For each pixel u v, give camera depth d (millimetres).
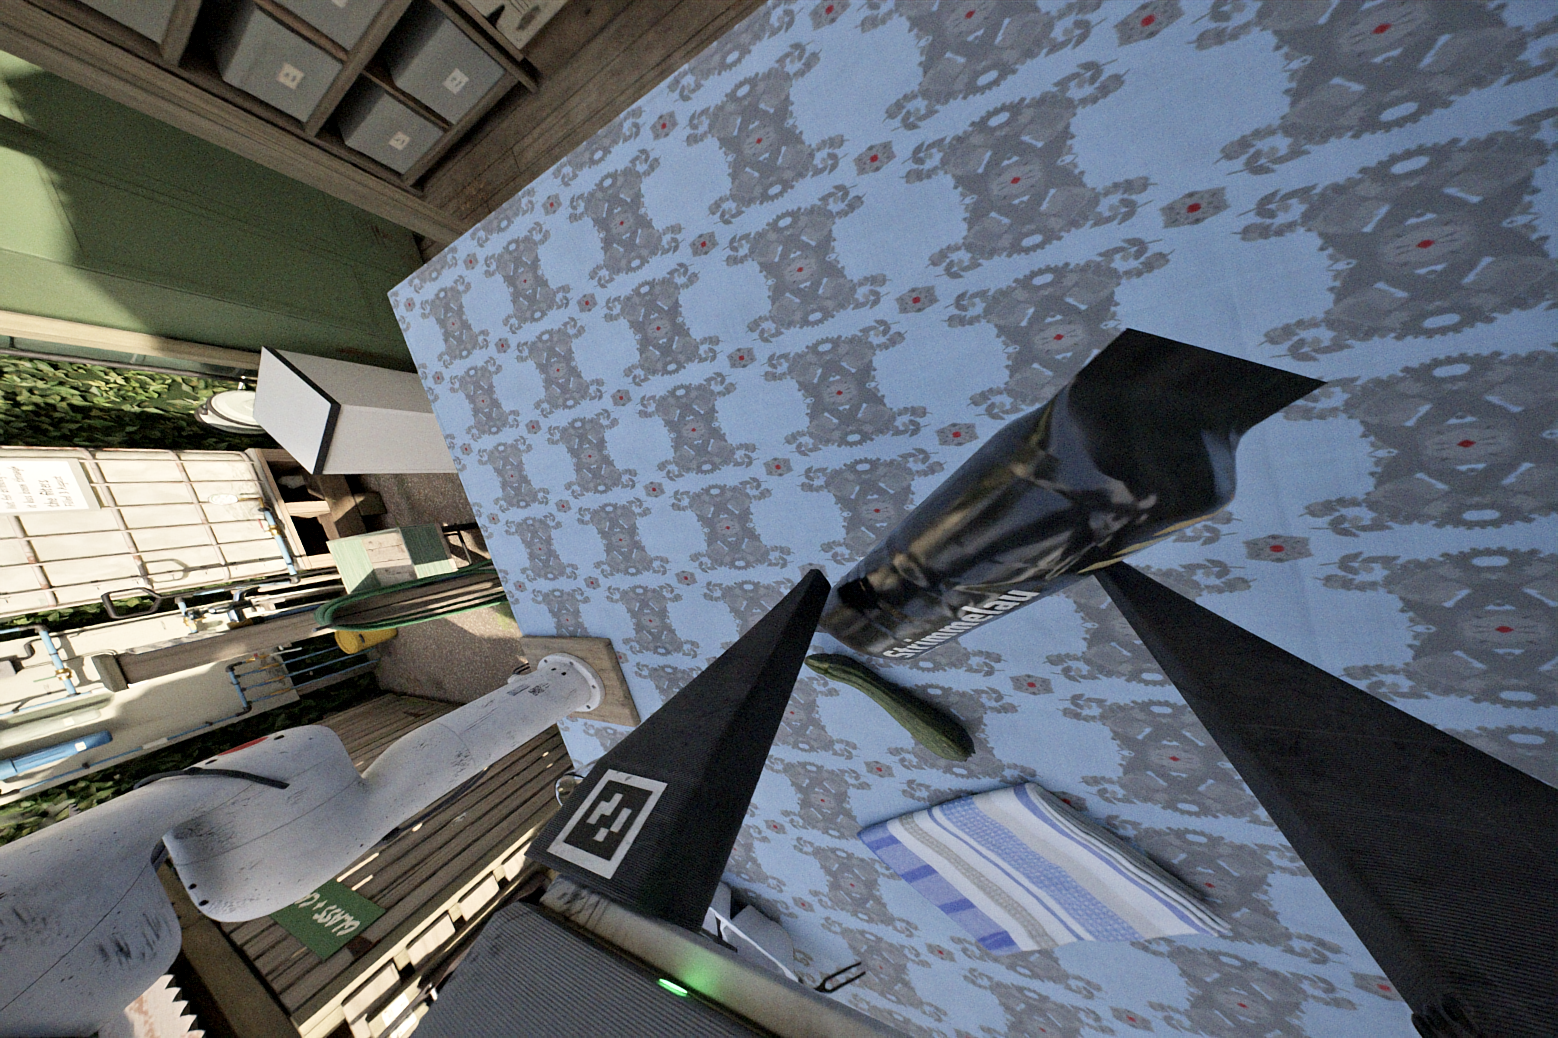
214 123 685
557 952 57
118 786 2190
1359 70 201
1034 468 85
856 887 445
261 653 2598
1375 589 235
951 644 345
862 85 288
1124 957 340
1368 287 214
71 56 574
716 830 79
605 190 394
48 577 1562
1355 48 200
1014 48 251
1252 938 298
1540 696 218
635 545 477
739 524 410
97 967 216
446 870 1267
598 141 386
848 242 314
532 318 470
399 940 1063
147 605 2370
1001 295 280
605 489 478
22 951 203
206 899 276
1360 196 209
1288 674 66
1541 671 216
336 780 333
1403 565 229
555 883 74
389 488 2429
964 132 270
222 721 2358
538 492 530
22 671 1958
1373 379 219
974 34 258
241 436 2905
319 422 1350
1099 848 309
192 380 2791
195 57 1240
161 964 237
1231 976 309
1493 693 225
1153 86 231
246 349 1503
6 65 994
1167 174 235
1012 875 354
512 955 59
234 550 1969
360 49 1226
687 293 380
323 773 328
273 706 2585
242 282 1254
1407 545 227
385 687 3094
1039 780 339
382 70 1345
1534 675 218
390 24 1174
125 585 1701
